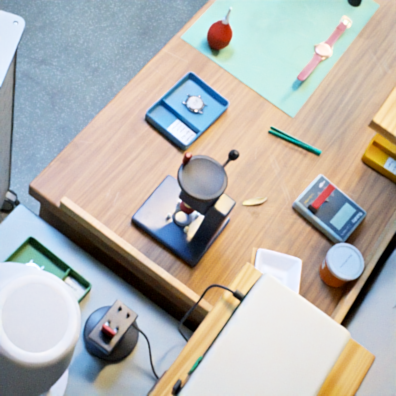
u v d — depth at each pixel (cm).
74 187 144.6
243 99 163.1
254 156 157.4
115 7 286.8
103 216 143.4
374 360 109.9
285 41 172.8
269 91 165.5
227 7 173.2
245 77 165.6
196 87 161.1
